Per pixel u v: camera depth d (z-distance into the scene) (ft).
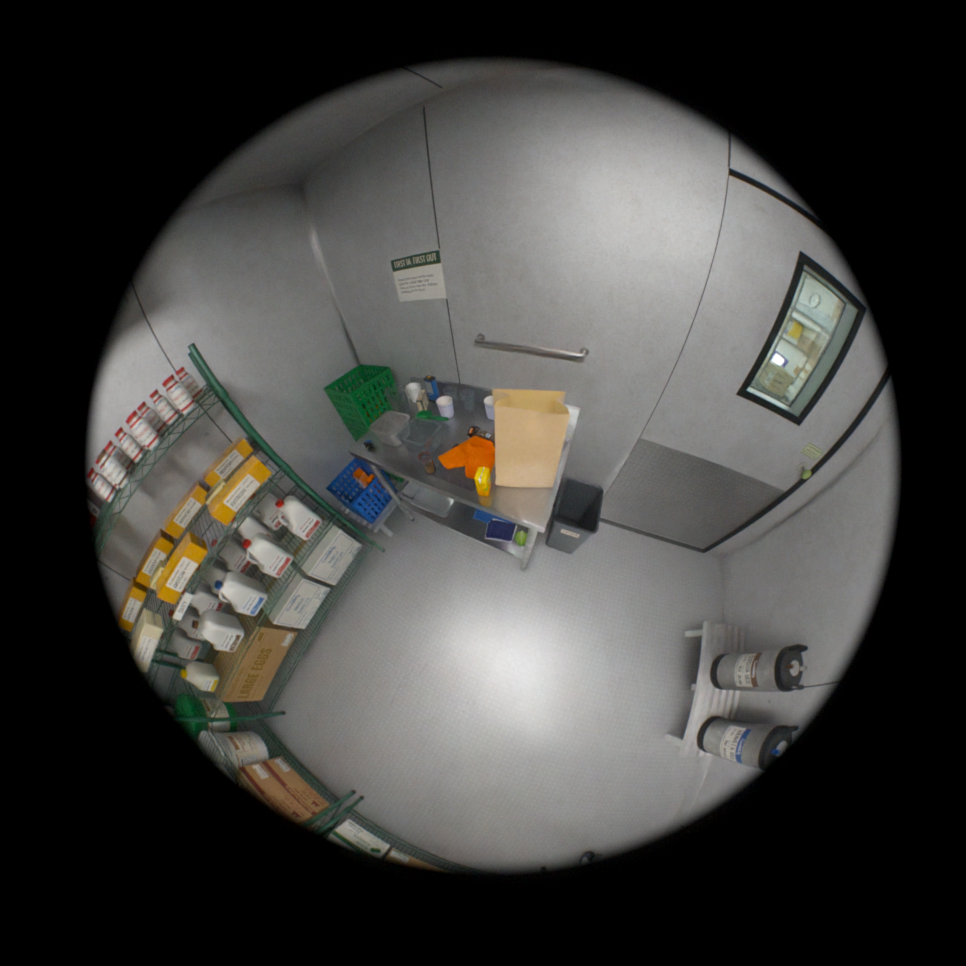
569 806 1.324
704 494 3.349
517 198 1.530
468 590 4.380
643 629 3.516
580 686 2.989
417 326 3.329
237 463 2.395
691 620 3.403
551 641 3.619
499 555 4.880
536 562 4.727
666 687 2.632
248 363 2.422
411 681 3.142
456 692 3.043
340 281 3.042
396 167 1.392
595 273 1.885
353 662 3.268
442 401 3.658
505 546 4.065
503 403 1.998
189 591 1.531
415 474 2.923
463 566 4.736
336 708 2.557
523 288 2.331
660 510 4.196
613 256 1.670
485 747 2.331
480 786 1.772
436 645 3.635
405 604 4.169
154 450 0.803
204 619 1.373
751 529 3.114
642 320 2.024
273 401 3.077
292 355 3.131
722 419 2.348
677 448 3.053
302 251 2.351
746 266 1.042
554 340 2.690
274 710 2.120
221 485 1.907
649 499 4.125
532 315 2.554
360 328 3.792
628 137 0.637
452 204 1.740
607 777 1.647
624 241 1.505
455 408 3.908
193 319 1.299
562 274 2.037
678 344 1.996
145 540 1.048
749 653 1.724
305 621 3.147
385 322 3.482
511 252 2.039
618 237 1.501
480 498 2.634
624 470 3.902
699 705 1.854
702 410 2.442
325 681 2.896
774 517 2.620
